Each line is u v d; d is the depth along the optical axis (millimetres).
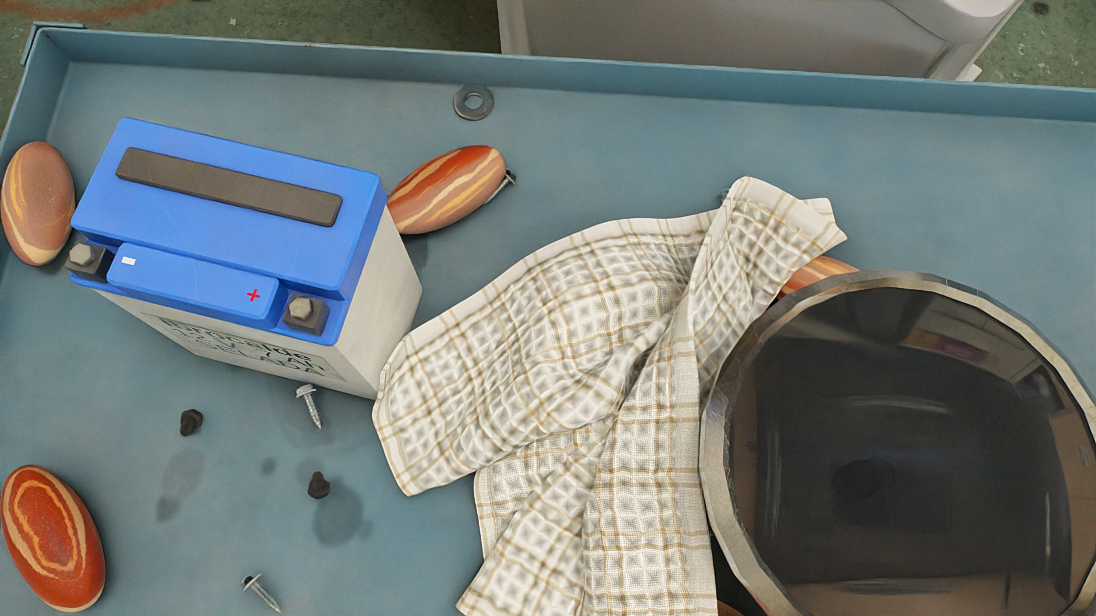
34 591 371
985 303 335
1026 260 447
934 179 464
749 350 328
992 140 472
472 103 482
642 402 360
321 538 401
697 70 455
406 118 479
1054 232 453
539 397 372
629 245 420
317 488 400
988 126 475
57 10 1064
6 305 442
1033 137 472
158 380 428
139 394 425
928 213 457
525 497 393
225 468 413
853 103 474
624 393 380
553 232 454
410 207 426
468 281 445
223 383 427
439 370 423
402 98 483
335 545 400
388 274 370
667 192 462
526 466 390
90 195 321
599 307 397
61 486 384
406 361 422
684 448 345
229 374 429
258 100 483
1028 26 1047
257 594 386
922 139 472
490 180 439
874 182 463
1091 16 1051
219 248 313
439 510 405
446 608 390
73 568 369
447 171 430
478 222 456
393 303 390
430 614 389
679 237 445
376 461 413
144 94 485
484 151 441
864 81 453
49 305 442
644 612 351
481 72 472
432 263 449
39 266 449
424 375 424
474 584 378
